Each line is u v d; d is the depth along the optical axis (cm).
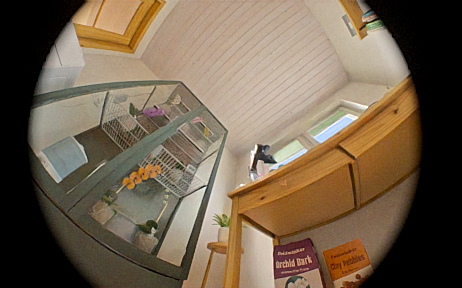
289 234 67.9
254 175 96.0
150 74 163.3
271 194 51.5
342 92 131.7
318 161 44.7
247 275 65.2
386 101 28.8
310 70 139.4
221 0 110.2
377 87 83.6
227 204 133.5
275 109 175.9
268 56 141.0
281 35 123.9
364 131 34.3
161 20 126.1
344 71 126.4
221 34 134.8
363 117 35.1
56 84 35.0
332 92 145.7
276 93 164.0
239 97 175.7
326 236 53.2
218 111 191.6
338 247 35.0
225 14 120.1
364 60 83.6
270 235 69.1
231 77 163.8
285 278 36.4
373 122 32.4
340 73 129.5
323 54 123.5
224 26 128.8
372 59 72.7
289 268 39.3
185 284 50.9
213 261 75.7
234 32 131.6
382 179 35.4
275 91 162.8
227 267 35.7
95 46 81.1
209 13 121.2
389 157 29.7
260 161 192.7
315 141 132.0
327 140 44.5
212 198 121.6
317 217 54.0
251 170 108.1
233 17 121.2
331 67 129.2
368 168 34.1
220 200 128.9
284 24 115.7
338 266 28.4
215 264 74.9
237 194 67.2
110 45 98.1
